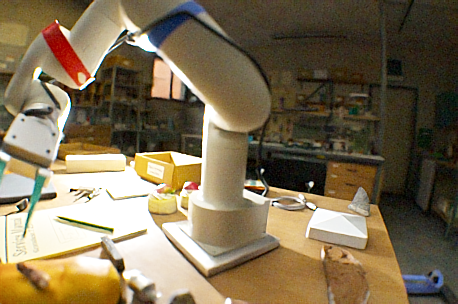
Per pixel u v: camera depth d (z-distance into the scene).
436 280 1.051
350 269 0.310
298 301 0.260
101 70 3.161
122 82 3.266
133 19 0.229
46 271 0.179
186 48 0.238
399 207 2.907
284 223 0.528
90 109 3.112
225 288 0.285
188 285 0.283
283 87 4.536
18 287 0.144
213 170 0.372
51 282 0.168
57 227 0.355
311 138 4.345
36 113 0.252
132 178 0.810
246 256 0.355
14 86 0.240
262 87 0.274
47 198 0.487
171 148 4.496
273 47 4.559
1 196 0.387
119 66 3.016
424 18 2.172
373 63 3.624
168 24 0.227
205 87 0.256
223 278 0.308
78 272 0.194
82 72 0.308
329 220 0.463
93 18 0.281
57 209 0.431
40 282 0.152
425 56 3.094
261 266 0.345
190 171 0.755
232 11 3.189
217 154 0.366
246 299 0.264
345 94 3.950
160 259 0.338
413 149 3.380
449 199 2.181
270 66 4.631
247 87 0.261
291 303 0.256
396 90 3.529
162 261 0.333
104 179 0.750
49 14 2.157
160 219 0.493
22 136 0.216
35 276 0.153
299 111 2.391
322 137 4.237
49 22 2.199
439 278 1.017
